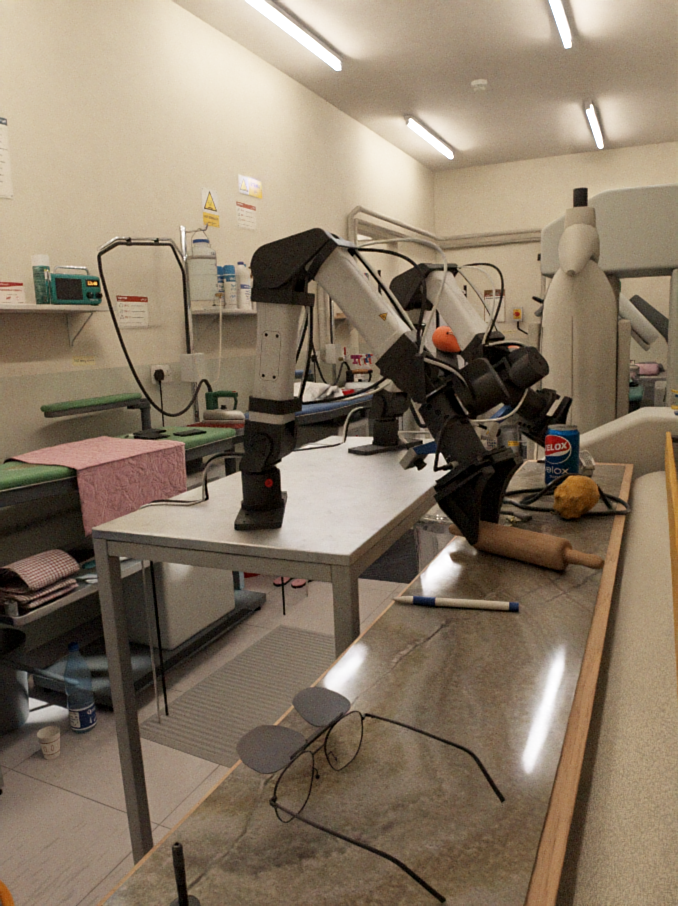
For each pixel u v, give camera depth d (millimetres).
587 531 1006
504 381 1287
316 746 503
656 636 685
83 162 2787
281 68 4149
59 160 2673
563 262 1848
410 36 3753
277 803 400
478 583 818
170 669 2474
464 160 6627
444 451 927
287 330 976
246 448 1009
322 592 3422
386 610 763
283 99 4236
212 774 2003
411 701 561
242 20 3476
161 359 3300
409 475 1293
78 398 2829
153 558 971
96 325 2903
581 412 1961
